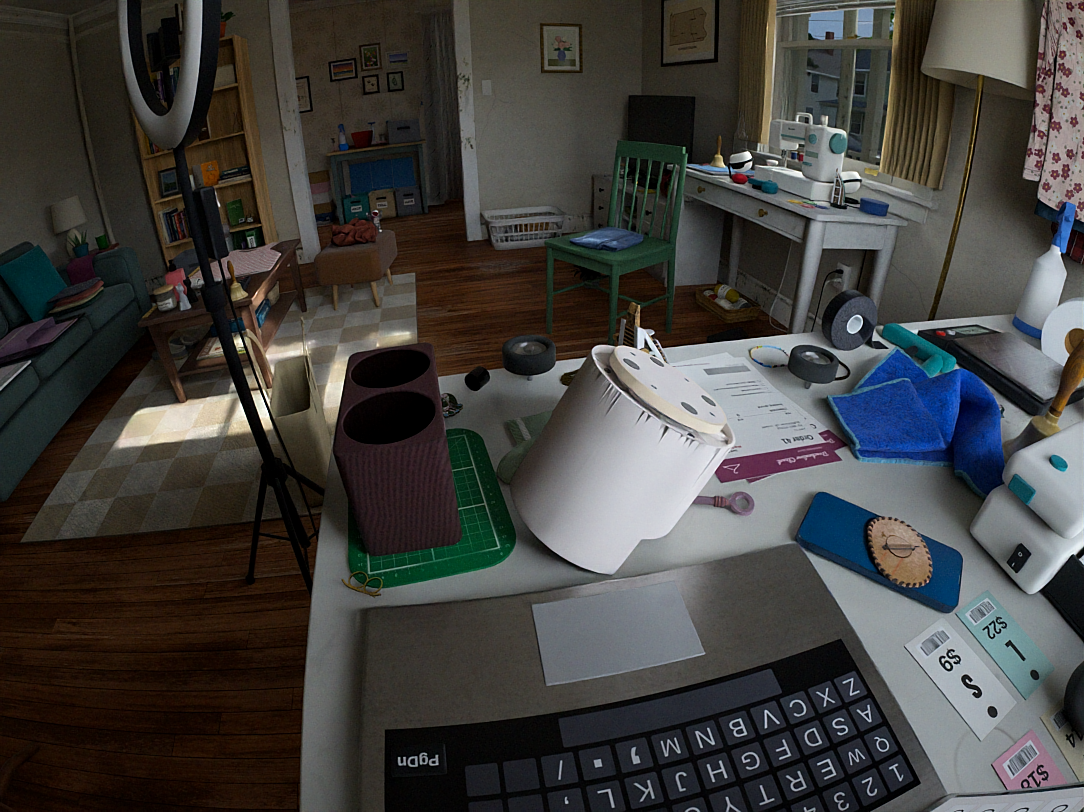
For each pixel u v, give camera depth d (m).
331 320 2.646
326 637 0.307
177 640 1.019
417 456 0.321
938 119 1.219
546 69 3.302
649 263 2.064
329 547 0.377
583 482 0.325
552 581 0.349
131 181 2.966
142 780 0.702
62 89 2.260
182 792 0.704
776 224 1.700
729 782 0.209
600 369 0.322
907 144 1.383
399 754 0.228
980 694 0.225
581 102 3.498
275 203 3.403
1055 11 0.555
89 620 1.021
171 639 1.018
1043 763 0.169
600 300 2.751
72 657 0.914
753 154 2.364
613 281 1.951
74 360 1.797
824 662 0.261
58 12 1.907
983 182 1.182
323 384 2.059
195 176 2.981
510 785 0.217
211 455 1.654
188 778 0.733
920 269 1.553
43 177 2.236
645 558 0.363
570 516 0.333
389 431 0.390
